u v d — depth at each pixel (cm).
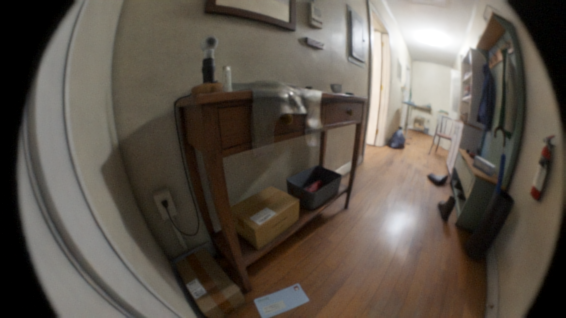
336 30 101.4
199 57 50.6
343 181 165.3
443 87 381.6
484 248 52.7
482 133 108.3
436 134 243.0
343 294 64.7
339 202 133.6
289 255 87.8
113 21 14.6
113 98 31.8
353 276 73.4
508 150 53.8
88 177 13.1
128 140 41.2
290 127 54.4
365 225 108.1
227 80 37.6
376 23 165.8
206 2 39.0
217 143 37.6
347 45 117.6
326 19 90.1
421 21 168.4
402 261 76.9
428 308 46.0
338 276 74.4
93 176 15.2
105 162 22.9
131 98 37.5
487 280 39.0
